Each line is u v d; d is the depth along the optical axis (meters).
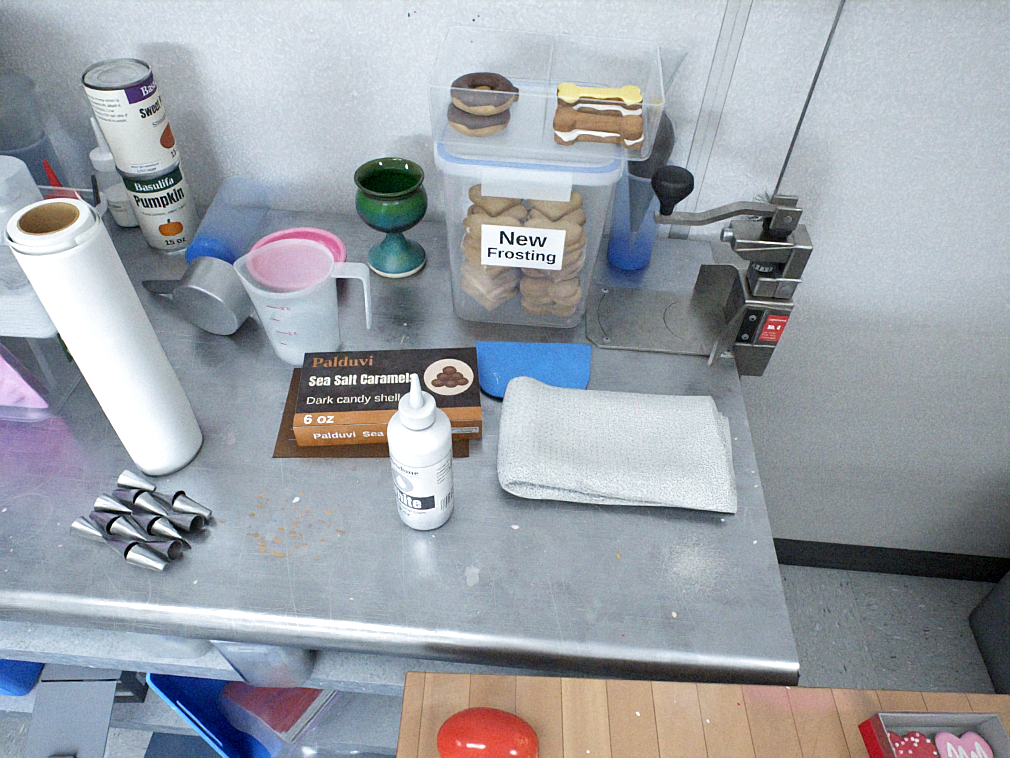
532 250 0.767
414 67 0.865
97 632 0.936
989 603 1.490
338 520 0.664
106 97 0.779
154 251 0.934
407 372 0.753
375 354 0.770
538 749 0.495
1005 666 1.430
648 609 0.613
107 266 0.535
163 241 0.921
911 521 1.491
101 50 0.881
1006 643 1.430
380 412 0.713
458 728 0.485
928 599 1.599
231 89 0.905
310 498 0.680
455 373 0.754
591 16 0.805
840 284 1.053
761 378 1.213
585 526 0.668
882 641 1.528
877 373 1.182
